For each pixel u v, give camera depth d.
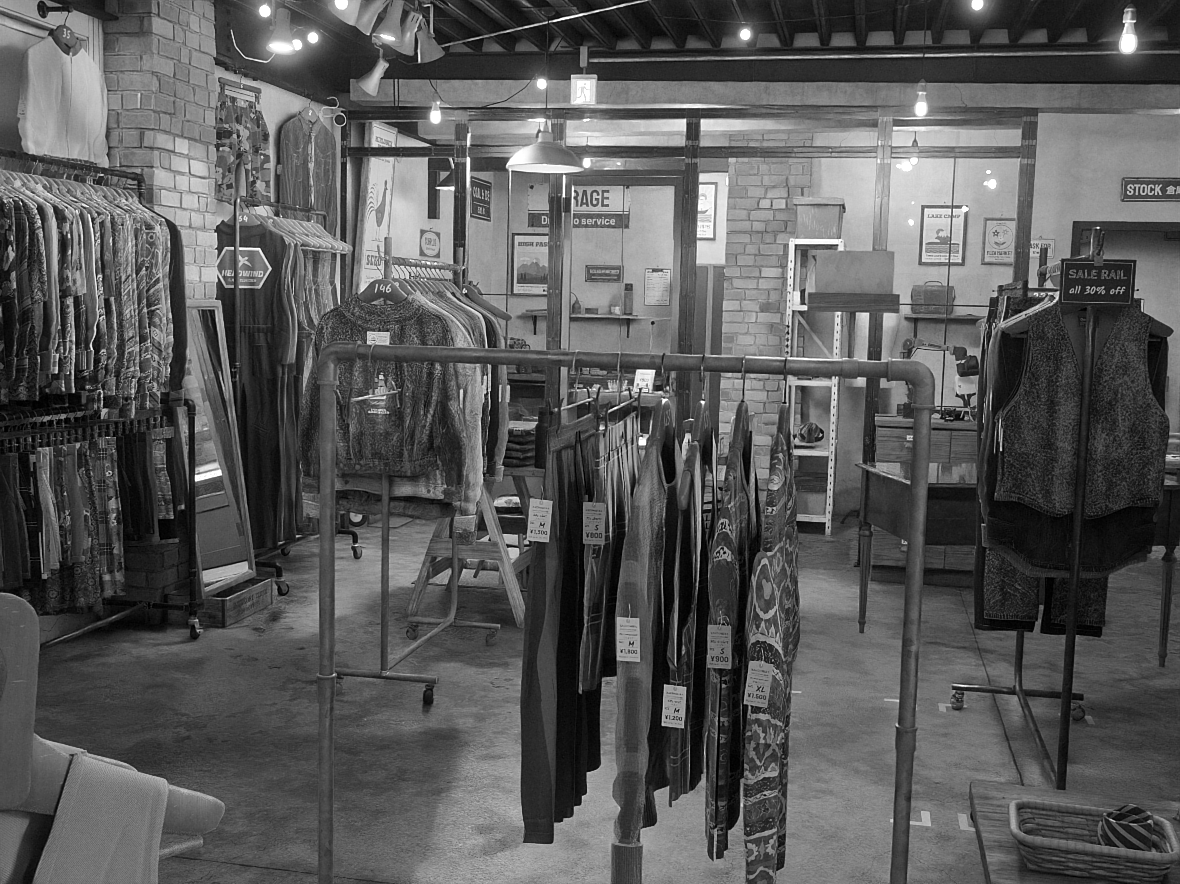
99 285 4.668
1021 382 3.643
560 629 2.110
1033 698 4.957
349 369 4.588
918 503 2.047
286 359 6.304
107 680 4.890
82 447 4.702
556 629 2.019
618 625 1.905
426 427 4.518
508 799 3.819
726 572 1.904
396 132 8.503
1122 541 3.728
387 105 7.933
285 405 6.399
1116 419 3.577
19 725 0.888
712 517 2.199
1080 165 8.713
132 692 4.751
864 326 8.746
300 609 6.076
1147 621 6.262
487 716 4.578
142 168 5.526
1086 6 6.446
